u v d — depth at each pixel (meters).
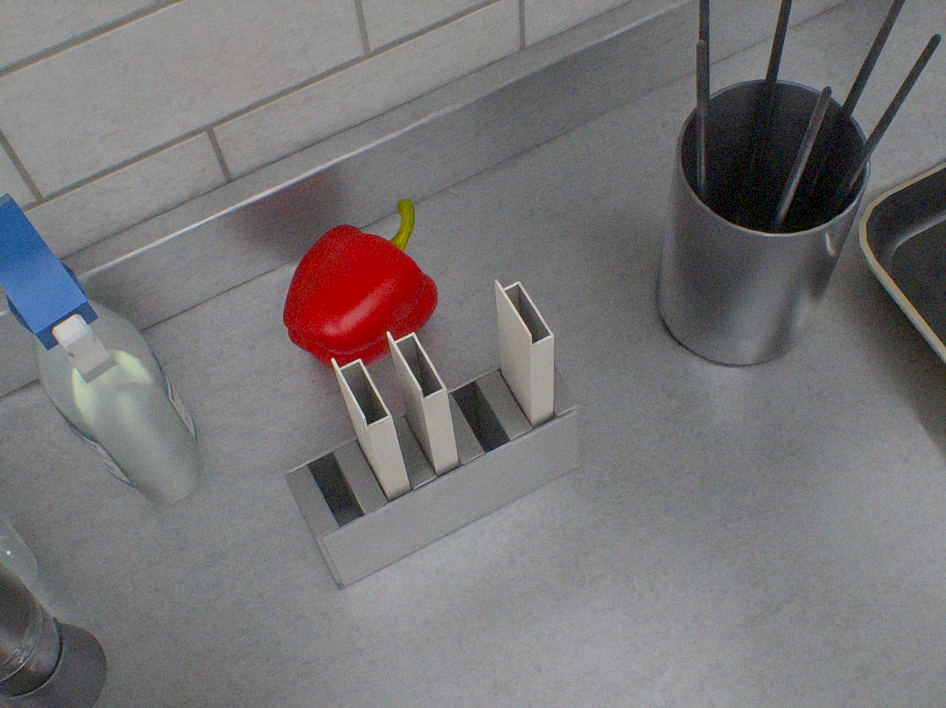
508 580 0.736
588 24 0.811
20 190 0.699
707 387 0.783
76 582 0.750
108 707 0.717
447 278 0.827
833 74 0.882
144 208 0.760
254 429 0.788
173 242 0.763
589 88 0.842
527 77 0.799
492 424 0.711
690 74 0.889
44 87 0.647
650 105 0.879
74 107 0.668
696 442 0.767
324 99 0.758
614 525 0.747
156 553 0.756
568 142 0.869
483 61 0.802
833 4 0.903
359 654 0.722
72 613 0.742
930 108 0.865
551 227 0.840
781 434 0.767
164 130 0.715
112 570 0.752
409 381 0.606
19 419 0.800
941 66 0.880
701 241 0.687
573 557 0.740
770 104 0.697
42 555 0.759
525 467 0.719
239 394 0.799
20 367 0.791
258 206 0.774
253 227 0.789
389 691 0.712
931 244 0.816
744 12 0.857
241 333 0.818
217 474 0.776
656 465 0.762
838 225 0.662
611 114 0.877
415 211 0.851
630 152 0.863
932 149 0.850
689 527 0.744
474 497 0.719
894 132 0.858
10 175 0.686
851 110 0.670
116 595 0.746
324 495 0.729
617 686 0.706
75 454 0.787
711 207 0.799
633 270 0.822
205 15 0.660
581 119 0.867
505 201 0.851
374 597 0.736
